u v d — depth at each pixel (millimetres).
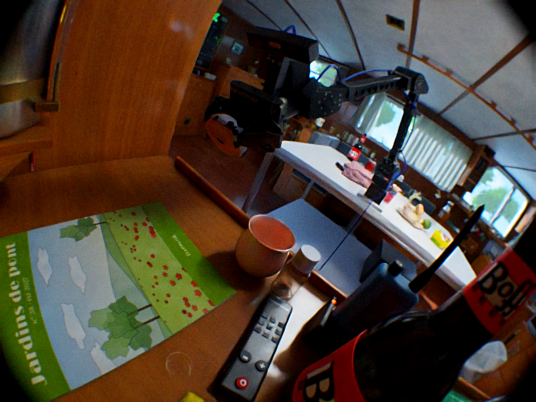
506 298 58
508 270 62
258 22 2544
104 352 129
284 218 1685
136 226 276
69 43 179
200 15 325
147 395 121
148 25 265
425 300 1938
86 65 227
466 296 81
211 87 2723
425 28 889
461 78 1114
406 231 791
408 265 1361
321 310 274
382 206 866
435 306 1909
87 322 141
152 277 226
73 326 129
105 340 139
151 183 383
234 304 255
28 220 174
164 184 400
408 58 1453
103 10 186
